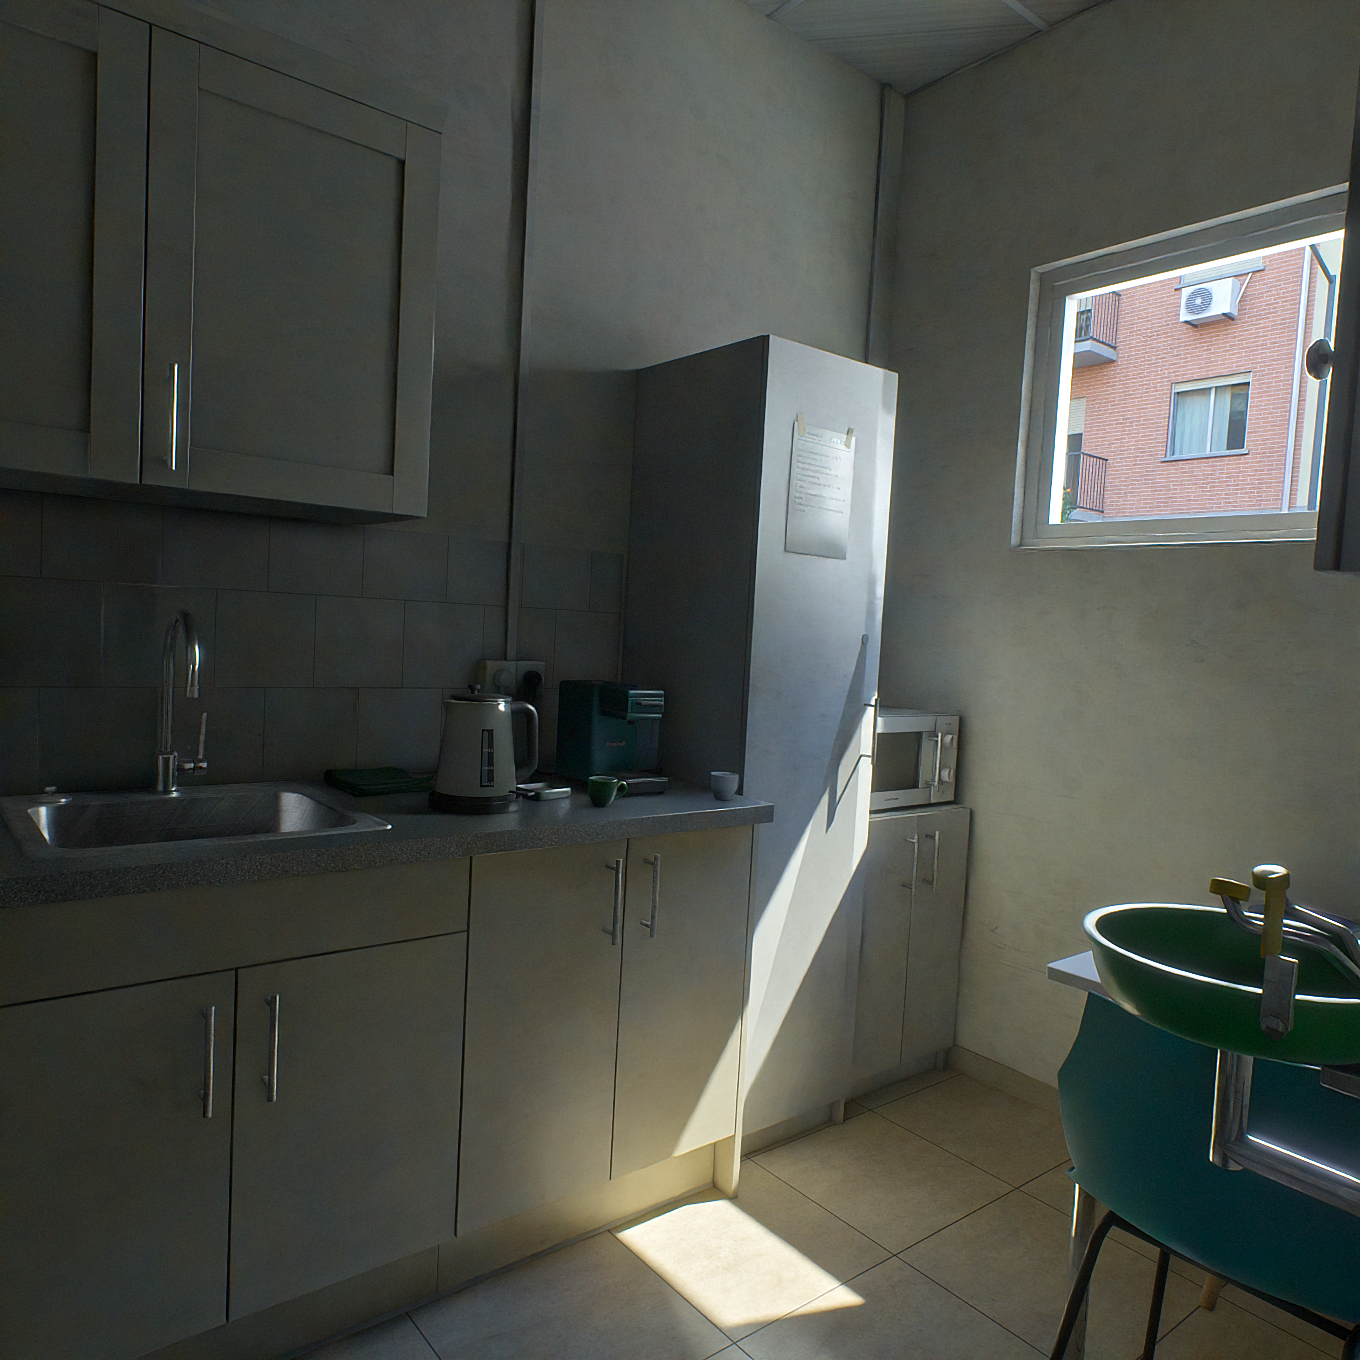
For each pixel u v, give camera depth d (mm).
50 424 1546
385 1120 1712
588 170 2474
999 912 2892
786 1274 2003
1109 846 2635
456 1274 1899
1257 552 2355
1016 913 2849
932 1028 2902
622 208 2545
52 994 1385
